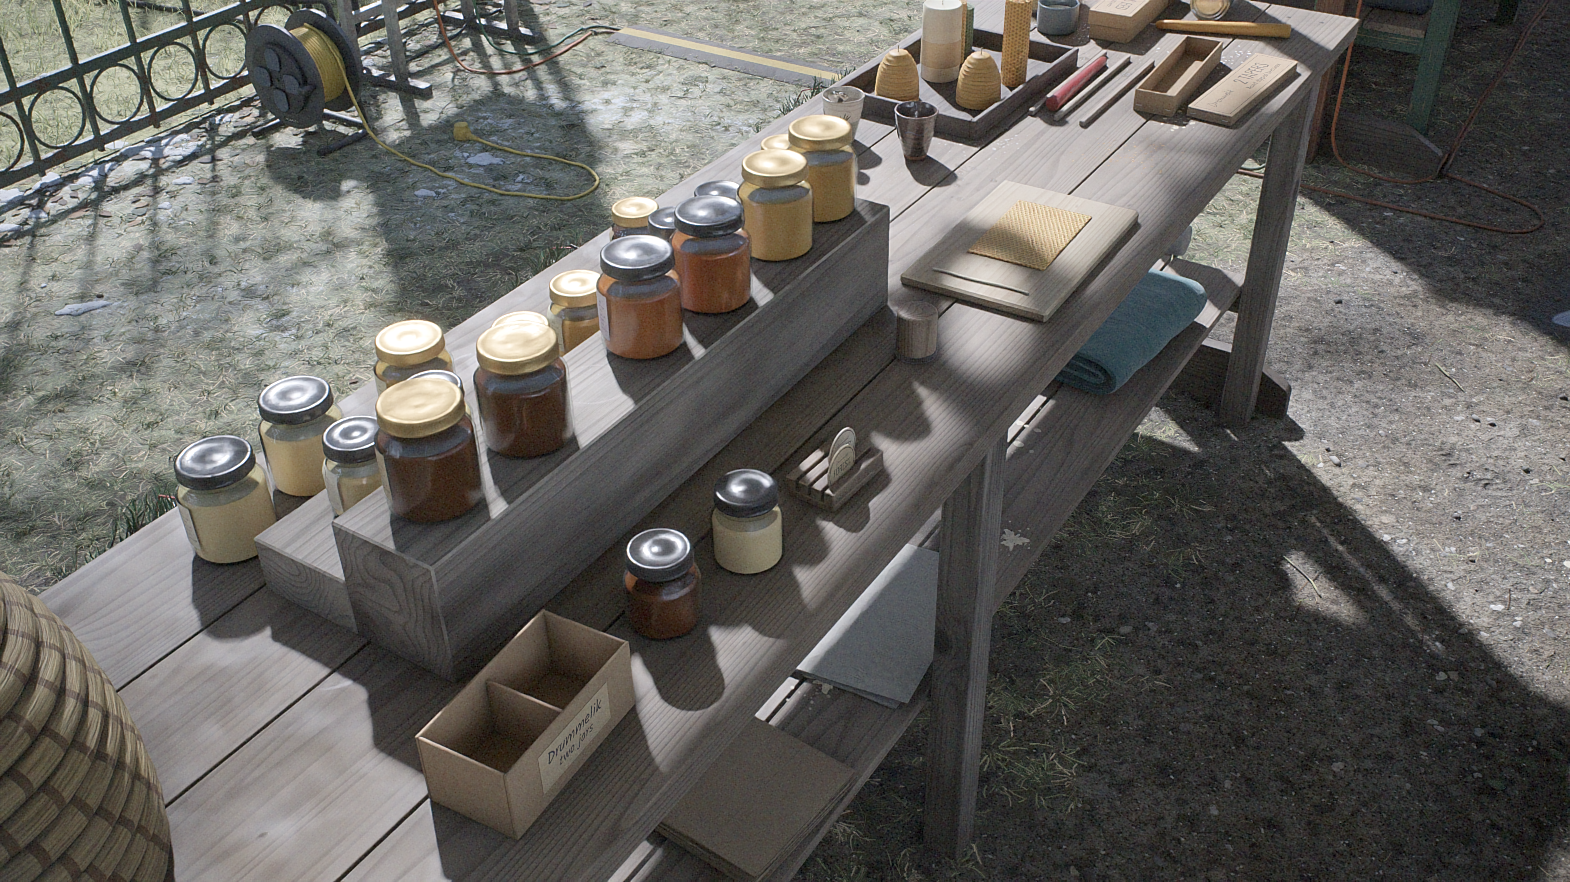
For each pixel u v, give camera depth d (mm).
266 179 3917
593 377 1388
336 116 4208
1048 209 1902
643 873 1691
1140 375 2522
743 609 1311
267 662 1266
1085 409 2441
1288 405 2933
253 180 3900
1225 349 2922
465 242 3605
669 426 1406
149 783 1070
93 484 2823
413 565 1178
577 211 3732
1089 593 2519
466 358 1661
